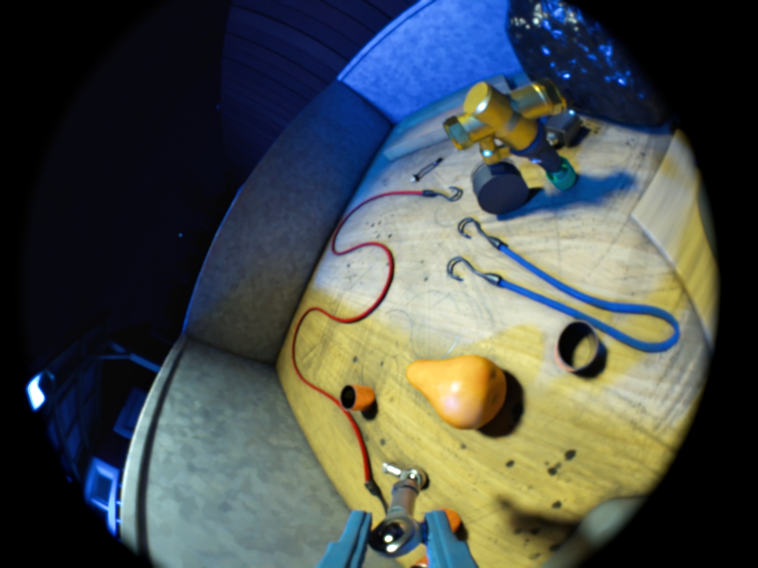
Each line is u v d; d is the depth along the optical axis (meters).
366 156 0.671
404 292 0.309
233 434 0.243
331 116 0.563
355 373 0.316
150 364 1.231
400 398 0.236
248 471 0.186
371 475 0.203
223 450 0.196
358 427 0.261
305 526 0.130
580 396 0.090
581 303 0.119
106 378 1.218
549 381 0.120
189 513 0.060
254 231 0.515
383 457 0.207
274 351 0.599
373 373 0.288
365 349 0.322
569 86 0.090
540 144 0.112
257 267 0.537
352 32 0.436
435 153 0.392
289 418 0.380
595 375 0.085
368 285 0.386
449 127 0.141
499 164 0.162
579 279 0.126
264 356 0.581
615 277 0.092
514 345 0.162
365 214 0.520
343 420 0.289
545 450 0.090
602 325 0.091
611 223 0.099
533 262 0.173
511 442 0.119
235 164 2.300
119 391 1.333
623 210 0.085
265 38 0.454
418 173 0.391
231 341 0.516
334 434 0.288
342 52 0.568
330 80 0.775
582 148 0.129
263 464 0.216
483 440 0.140
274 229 0.547
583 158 0.129
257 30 0.382
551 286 0.150
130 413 1.243
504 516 0.073
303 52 0.580
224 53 0.501
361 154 0.658
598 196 0.114
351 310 0.395
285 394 0.472
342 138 0.605
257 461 0.216
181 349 0.365
